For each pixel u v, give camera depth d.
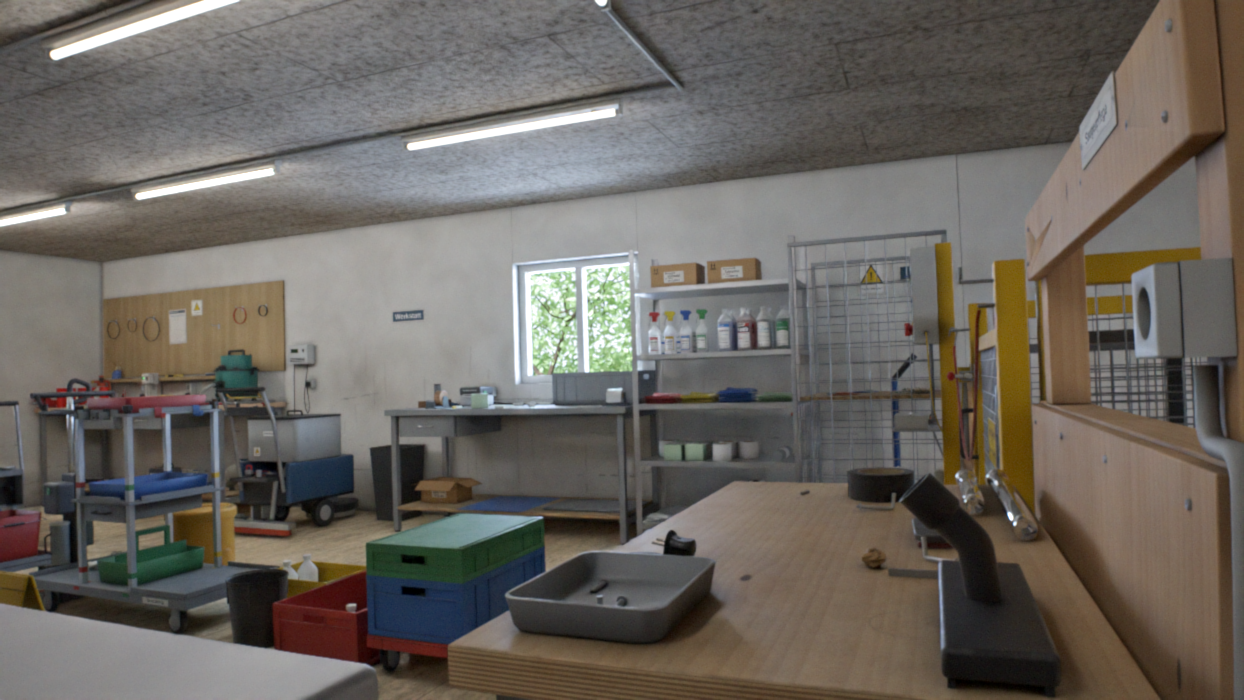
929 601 0.774
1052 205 1.126
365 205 5.640
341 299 6.456
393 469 5.411
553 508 5.052
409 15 2.721
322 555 4.702
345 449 6.421
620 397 4.854
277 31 2.794
